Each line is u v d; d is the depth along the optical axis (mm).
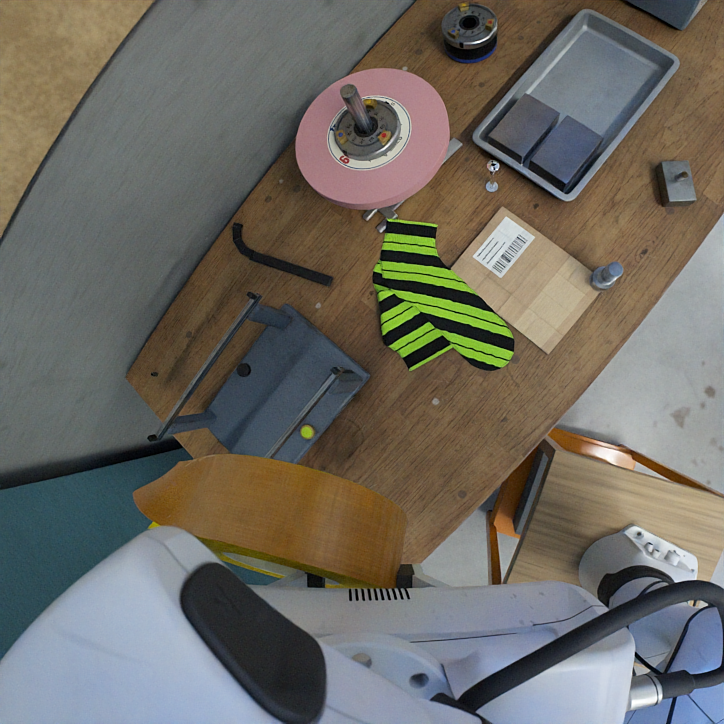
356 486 192
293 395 587
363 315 594
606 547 642
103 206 475
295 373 587
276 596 158
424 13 579
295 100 599
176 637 51
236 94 510
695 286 1177
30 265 443
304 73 569
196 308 672
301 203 625
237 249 654
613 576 564
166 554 63
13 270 427
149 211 541
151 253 599
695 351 1174
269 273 636
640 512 652
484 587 168
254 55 482
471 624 138
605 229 506
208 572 67
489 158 549
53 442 688
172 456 986
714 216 465
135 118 425
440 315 558
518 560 708
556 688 100
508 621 139
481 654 106
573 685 100
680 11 437
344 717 57
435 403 563
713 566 609
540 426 525
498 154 517
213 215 649
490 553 991
